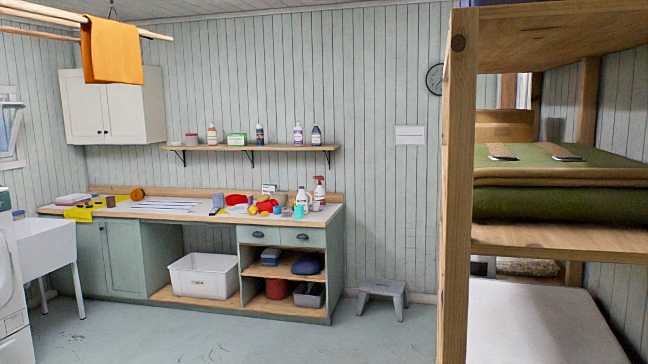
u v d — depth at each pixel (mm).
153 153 4346
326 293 3455
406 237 3844
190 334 3476
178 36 4057
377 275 3975
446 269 672
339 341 3326
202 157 4215
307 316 3534
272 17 3809
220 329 3544
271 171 4058
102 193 4567
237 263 3962
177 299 3864
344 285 4074
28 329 3005
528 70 1767
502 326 1023
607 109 1156
